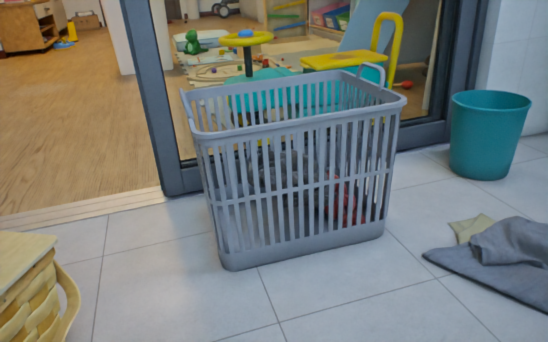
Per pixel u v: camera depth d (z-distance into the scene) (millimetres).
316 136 997
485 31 1085
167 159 998
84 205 1047
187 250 843
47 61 3234
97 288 761
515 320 622
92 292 752
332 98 966
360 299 684
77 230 948
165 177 1016
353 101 894
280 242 763
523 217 813
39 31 3542
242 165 664
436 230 842
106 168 1256
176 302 711
